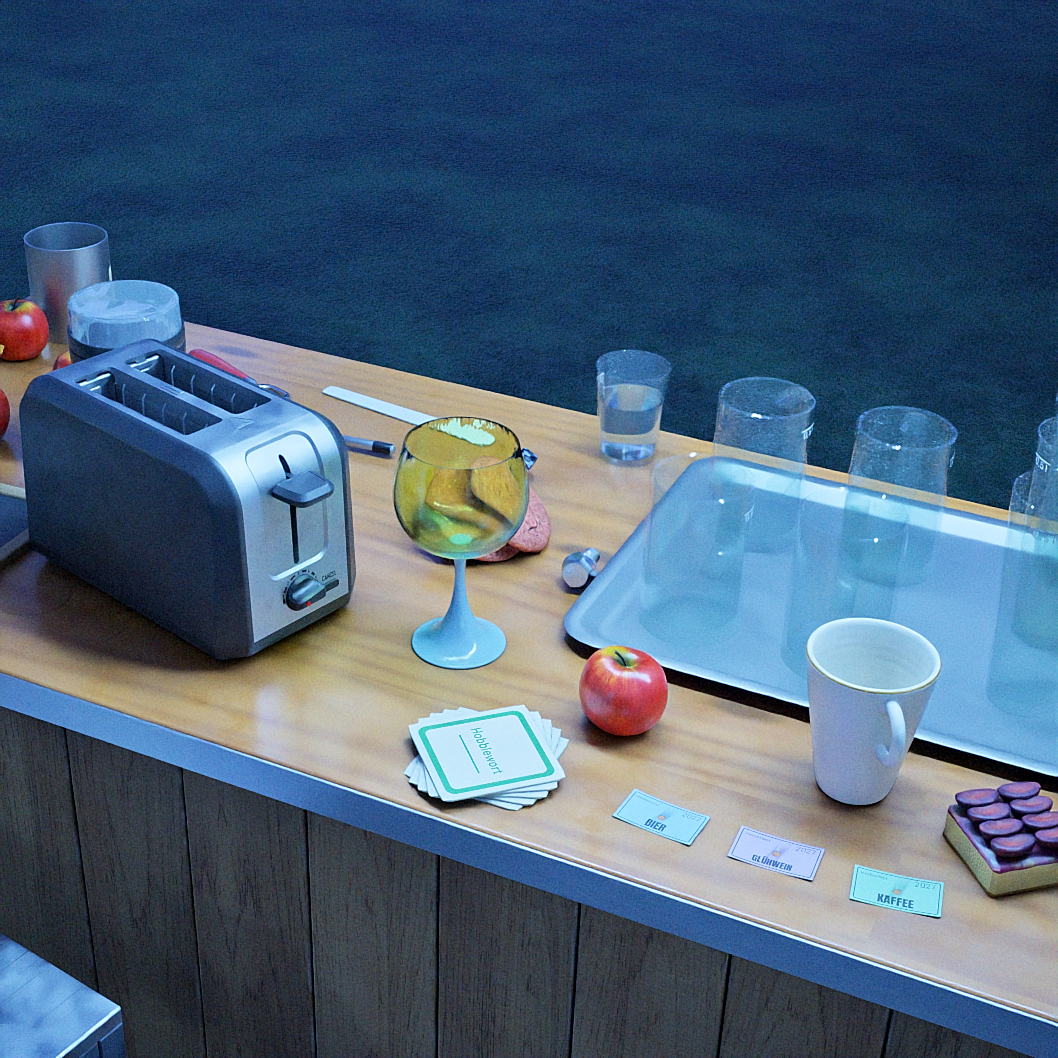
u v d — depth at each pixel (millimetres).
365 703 1301
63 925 1527
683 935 1136
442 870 1284
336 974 1393
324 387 1791
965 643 1401
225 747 1250
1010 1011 1047
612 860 1153
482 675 1338
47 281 1829
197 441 1286
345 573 1381
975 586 1481
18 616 1390
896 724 1125
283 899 1378
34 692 1312
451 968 1329
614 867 1146
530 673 1343
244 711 1286
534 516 1515
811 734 1211
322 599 1369
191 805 1375
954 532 1560
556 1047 1319
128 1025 1555
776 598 1452
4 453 1637
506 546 1492
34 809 1467
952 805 1177
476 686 1325
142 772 1384
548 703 1309
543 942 1272
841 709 1157
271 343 1886
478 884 1274
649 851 1162
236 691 1308
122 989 1533
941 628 1420
